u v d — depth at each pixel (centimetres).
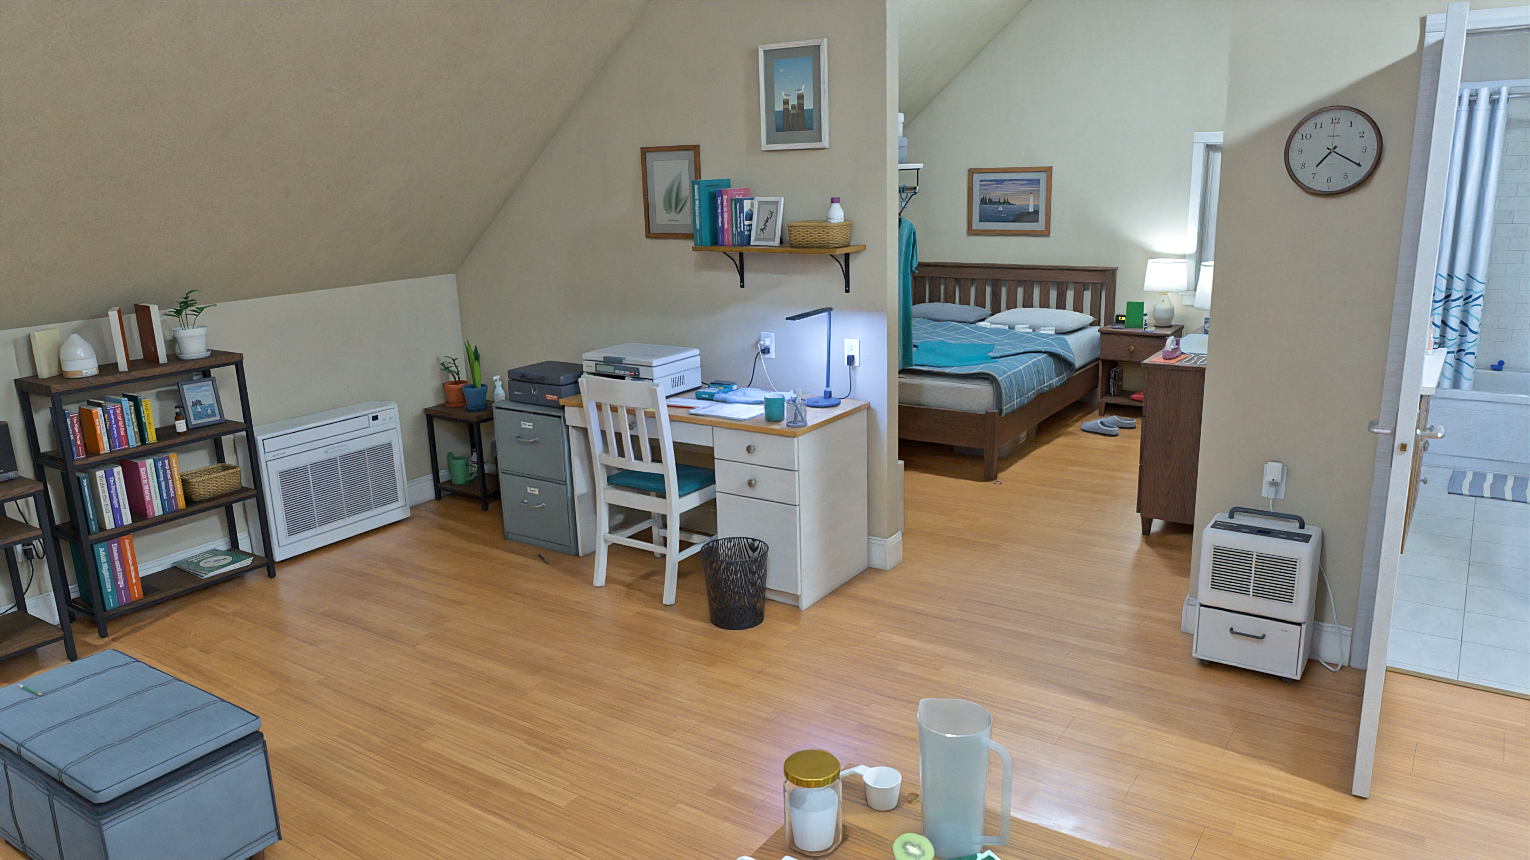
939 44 697.3
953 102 771.4
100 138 351.9
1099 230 733.1
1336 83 328.7
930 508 541.5
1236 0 339.0
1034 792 297.4
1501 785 293.9
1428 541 474.3
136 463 423.1
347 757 326.4
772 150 448.5
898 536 465.9
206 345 470.7
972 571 457.5
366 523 526.2
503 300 562.4
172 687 283.4
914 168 452.1
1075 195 737.0
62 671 295.0
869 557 465.1
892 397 448.0
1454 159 557.2
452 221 530.1
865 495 455.6
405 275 549.3
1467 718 328.6
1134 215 717.7
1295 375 353.7
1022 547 483.6
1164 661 371.4
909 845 149.4
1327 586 361.9
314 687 371.9
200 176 395.6
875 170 423.6
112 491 415.2
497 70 445.3
